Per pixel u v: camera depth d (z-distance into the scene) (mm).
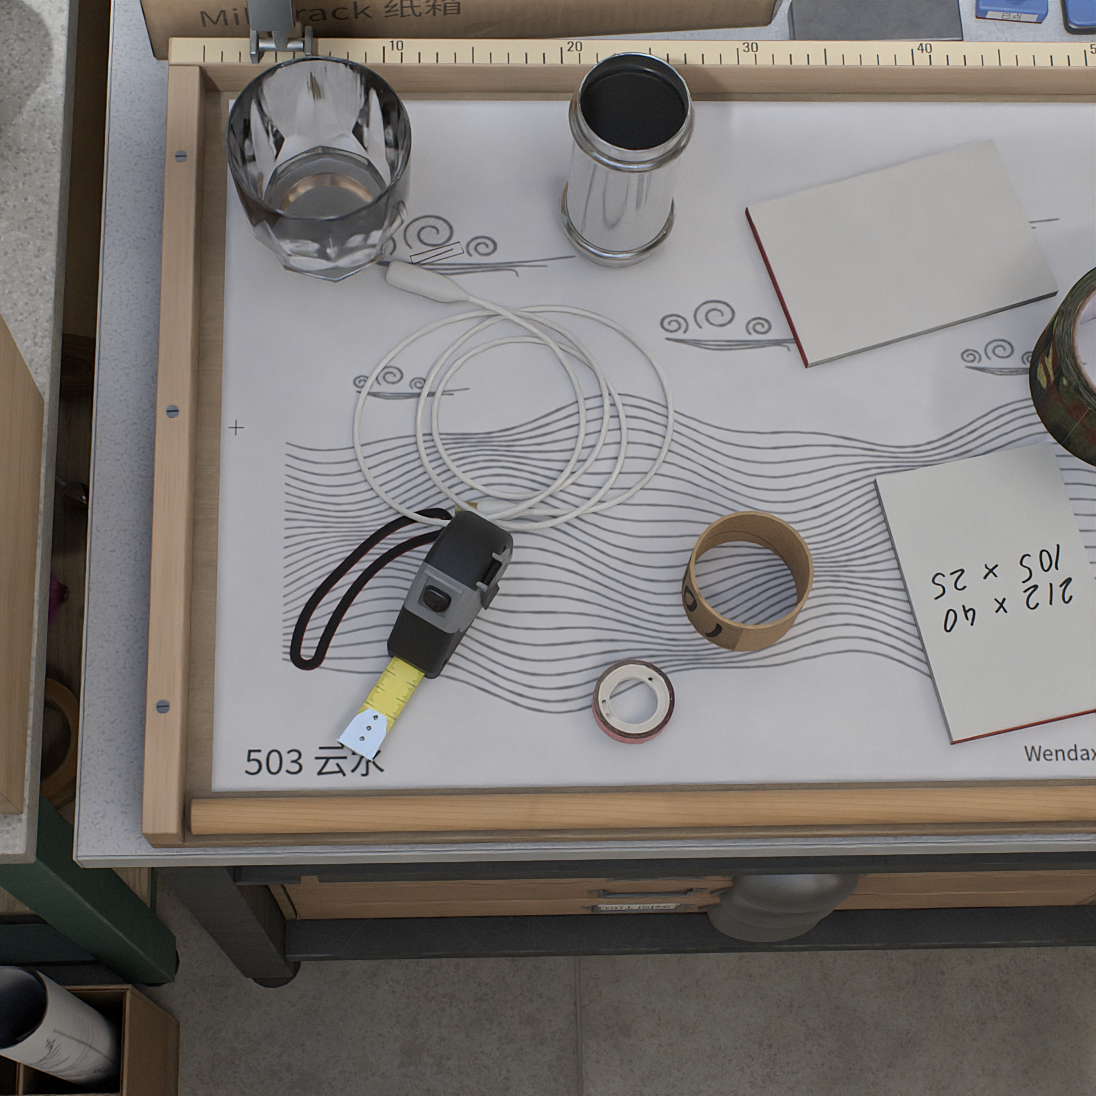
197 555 1133
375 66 1194
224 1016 1815
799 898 1500
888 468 1167
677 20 1243
